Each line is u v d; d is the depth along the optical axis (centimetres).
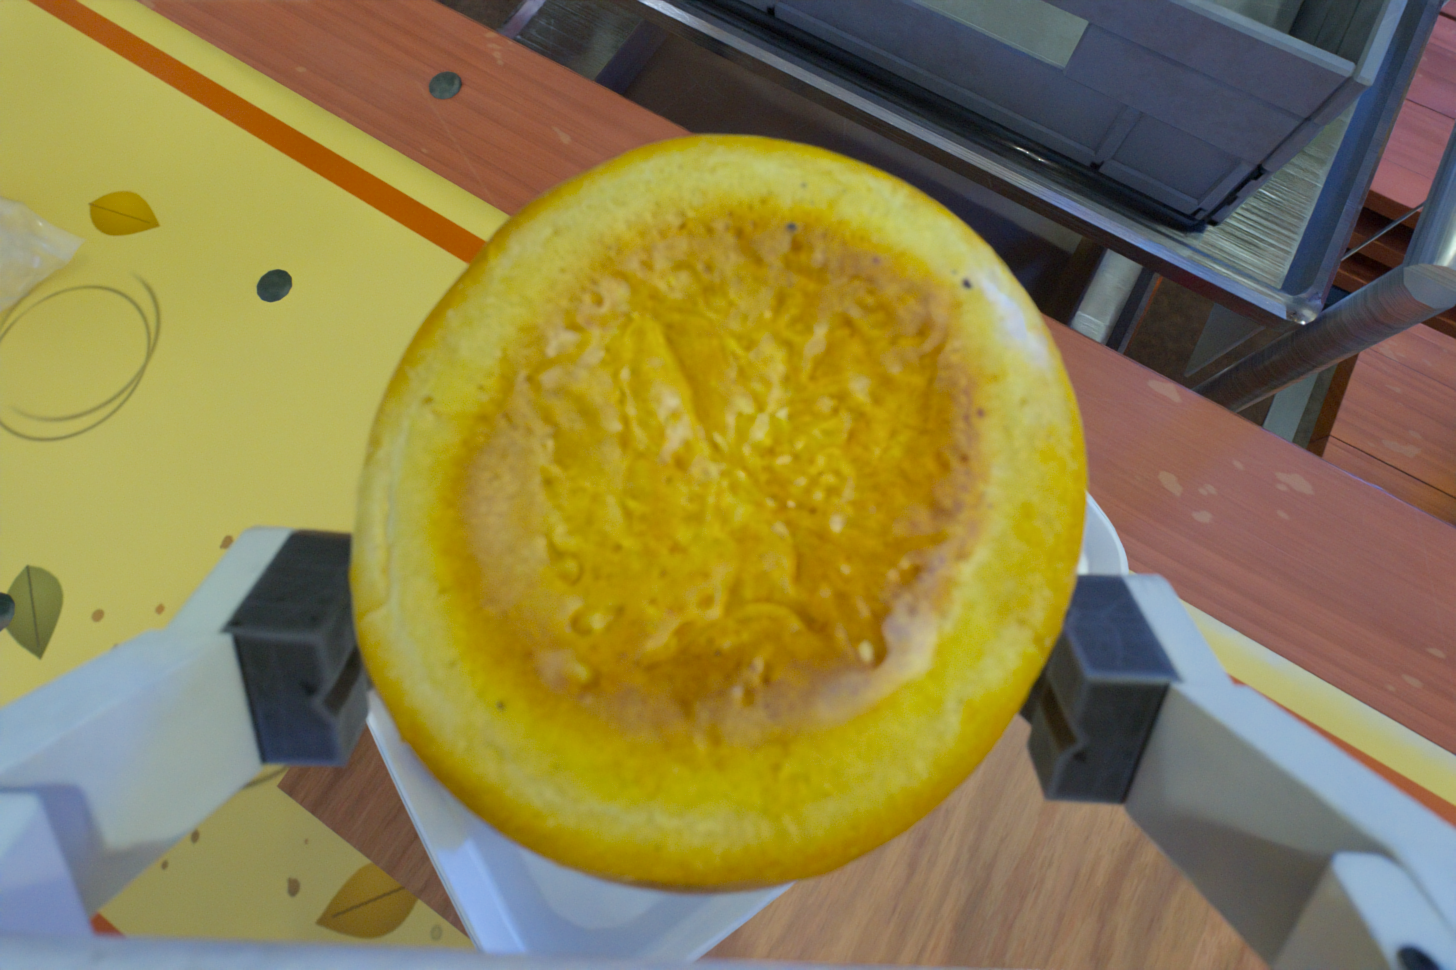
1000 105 41.2
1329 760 7.4
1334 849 7.0
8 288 39.8
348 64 44.1
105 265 40.2
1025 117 41.0
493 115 42.8
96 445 37.0
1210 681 8.2
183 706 7.6
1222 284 39.0
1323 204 41.0
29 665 33.8
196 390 37.9
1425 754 31.8
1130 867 30.6
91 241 40.6
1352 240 95.2
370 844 31.3
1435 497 63.3
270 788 32.1
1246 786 7.6
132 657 7.5
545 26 85.4
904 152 77.1
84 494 36.3
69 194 41.6
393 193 41.2
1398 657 33.0
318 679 8.2
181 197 41.4
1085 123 39.1
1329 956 6.4
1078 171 42.1
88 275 40.0
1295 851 7.3
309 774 32.2
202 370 38.2
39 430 37.3
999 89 40.4
